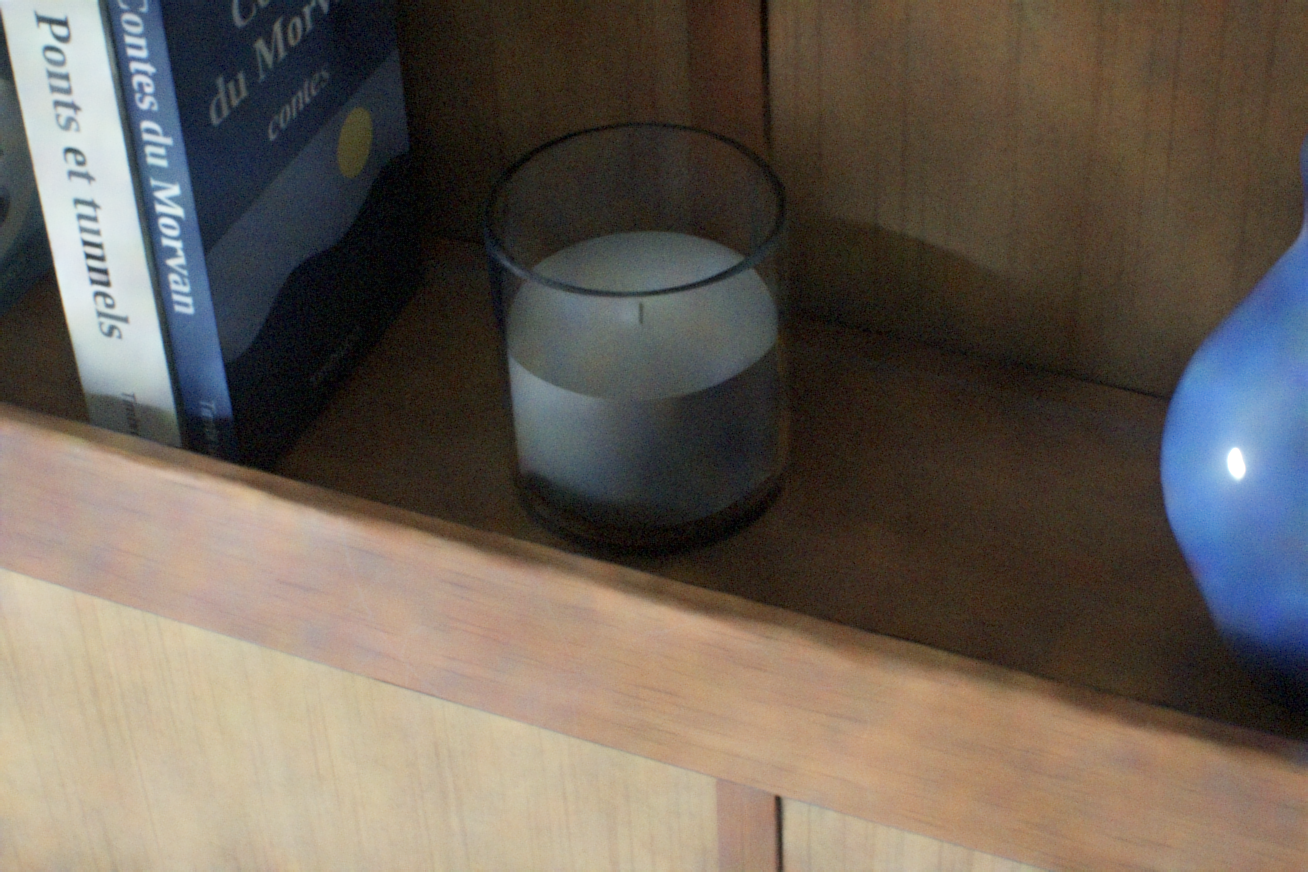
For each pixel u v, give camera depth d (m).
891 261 0.775
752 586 0.708
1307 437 0.597
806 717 0.650
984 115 0.730
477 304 0.811
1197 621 0.689
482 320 0.805
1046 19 0.703
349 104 0.747
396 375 0.786
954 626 0.693
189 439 0.738
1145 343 0.755
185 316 0.707
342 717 1.023
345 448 0.761
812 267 0.789
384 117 0.769
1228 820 0.612
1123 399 0.761
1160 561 0.708
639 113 0.780
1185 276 0.735
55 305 0.821
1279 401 0.602
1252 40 0.680
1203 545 0.625
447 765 1.014
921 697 0.629
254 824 1.094
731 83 0.754
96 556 0.731
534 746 0.984
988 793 0.641
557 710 0.688
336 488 0.747
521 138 0.805
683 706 0.667
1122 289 0.747
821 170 0.766
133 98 0.665
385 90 0.766
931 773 0.644
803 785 0.667
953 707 0.627
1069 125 0.721
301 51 0.713
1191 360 0.647
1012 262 0.757
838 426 0.758
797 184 0.772
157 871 1.150
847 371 0.777
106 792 1.127
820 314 0.799
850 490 0.736
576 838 1.009
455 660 0.693
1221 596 0.630
